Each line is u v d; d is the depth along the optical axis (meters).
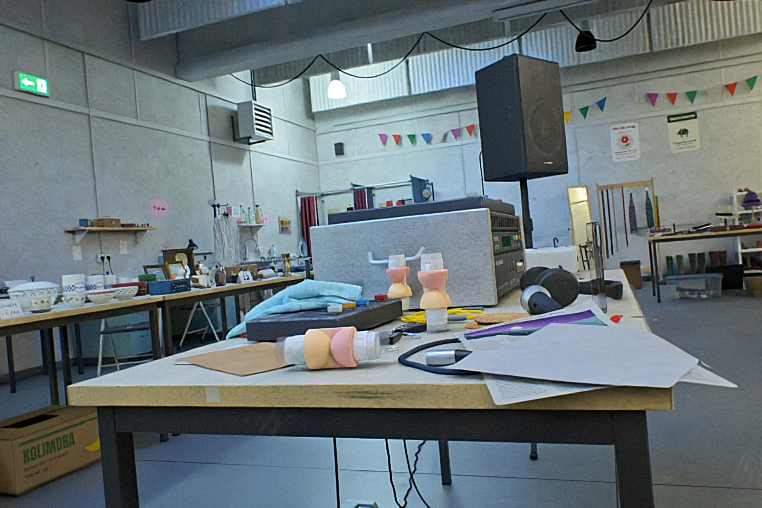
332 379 0.666
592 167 9.908
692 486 2.016
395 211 1.318
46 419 3.039
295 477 2.425
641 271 9.469
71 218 6.142
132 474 0.794
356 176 11.358
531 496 2.051
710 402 2.927
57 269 5.935
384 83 10.331
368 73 10.444
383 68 10.333
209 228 8.269
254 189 9.425
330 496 2.203
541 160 2.673
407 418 0.637
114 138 6.780
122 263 6.735
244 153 9.244
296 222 10.618
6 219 5.473
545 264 1.823
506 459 2.415
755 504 1.852
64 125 6.157
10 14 5.686
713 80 9.267
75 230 6.105
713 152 9.296
